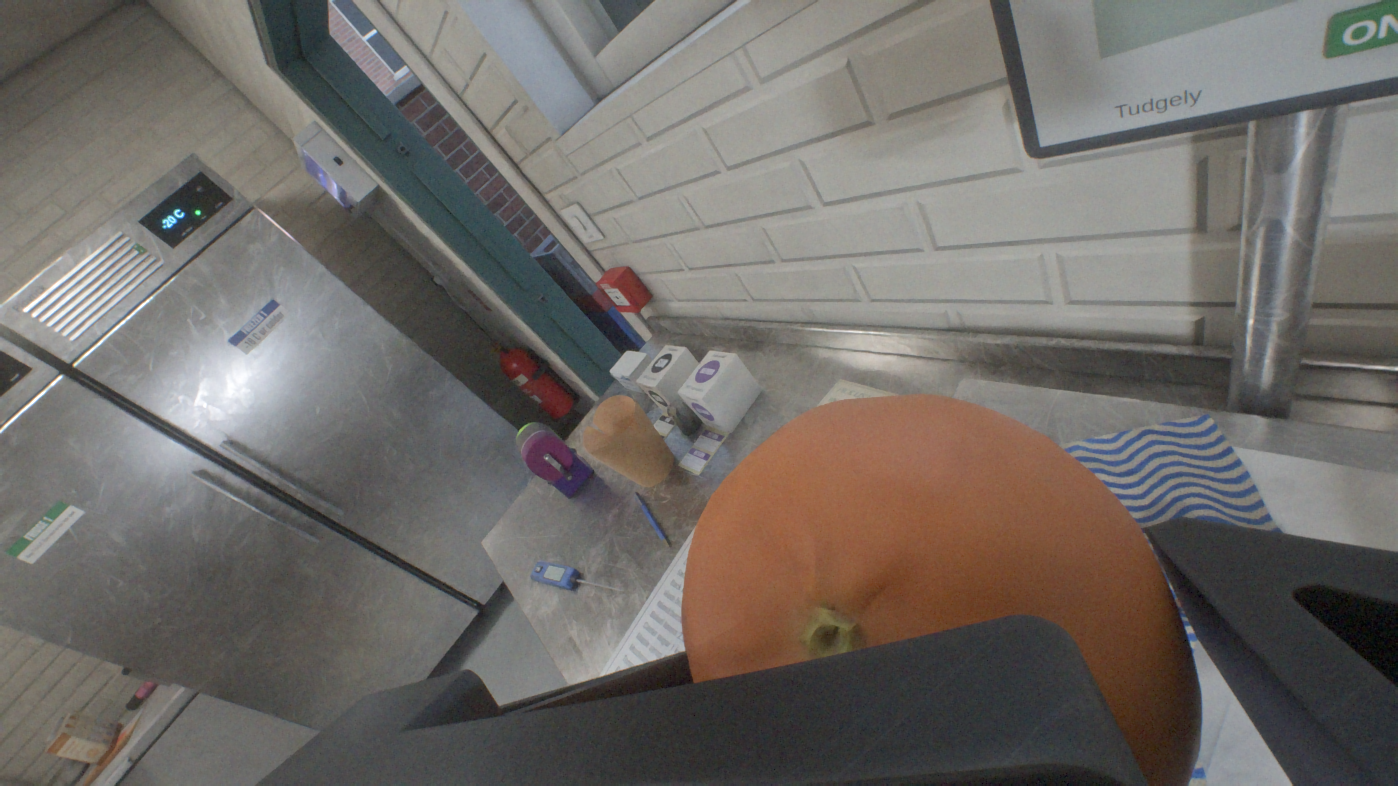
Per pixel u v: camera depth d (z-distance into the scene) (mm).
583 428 1063
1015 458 50
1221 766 222
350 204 1863
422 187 1727
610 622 653
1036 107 255
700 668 60
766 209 627
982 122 383
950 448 52
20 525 1333
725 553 60
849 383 683
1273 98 195
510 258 1950
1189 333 406
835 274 643
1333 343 341
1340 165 270
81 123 1785
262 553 1704
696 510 699
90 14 1711
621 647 611
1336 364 336
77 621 1435
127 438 1448
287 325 1650
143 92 1872
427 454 1990
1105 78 227
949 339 579
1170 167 326
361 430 1836
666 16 602
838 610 51
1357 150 261
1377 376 323
